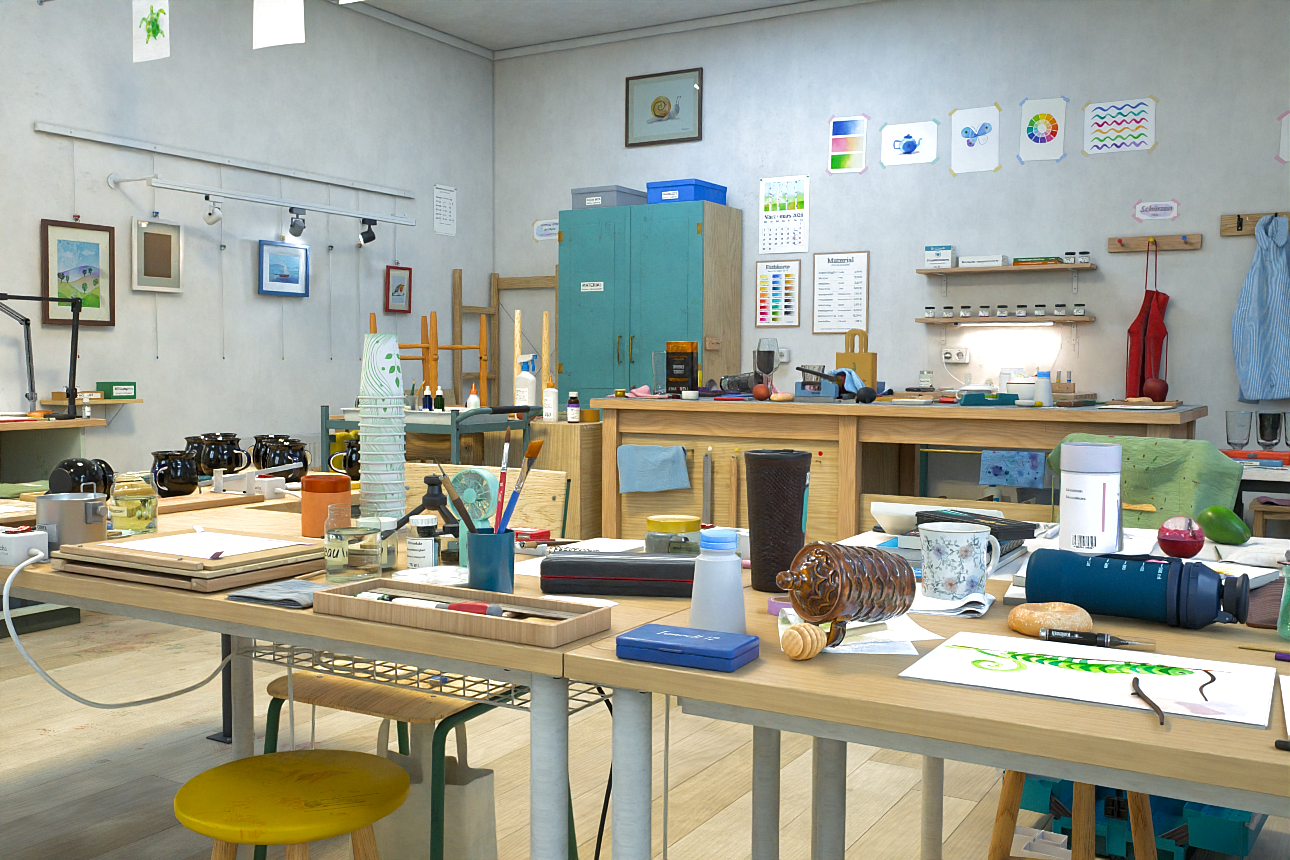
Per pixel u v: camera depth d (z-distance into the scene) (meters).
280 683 2.162
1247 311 5.422
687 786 2.932
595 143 7.287
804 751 3.203
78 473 2.307
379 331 6.841
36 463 4.802
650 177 7.104
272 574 1.561
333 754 1.772
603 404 4.422
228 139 5.883
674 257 6.484
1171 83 5.654
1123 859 2.487
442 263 7.291
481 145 7.573
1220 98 5.552
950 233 6.217
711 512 4.298
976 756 1.060
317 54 6.362
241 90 5.940
